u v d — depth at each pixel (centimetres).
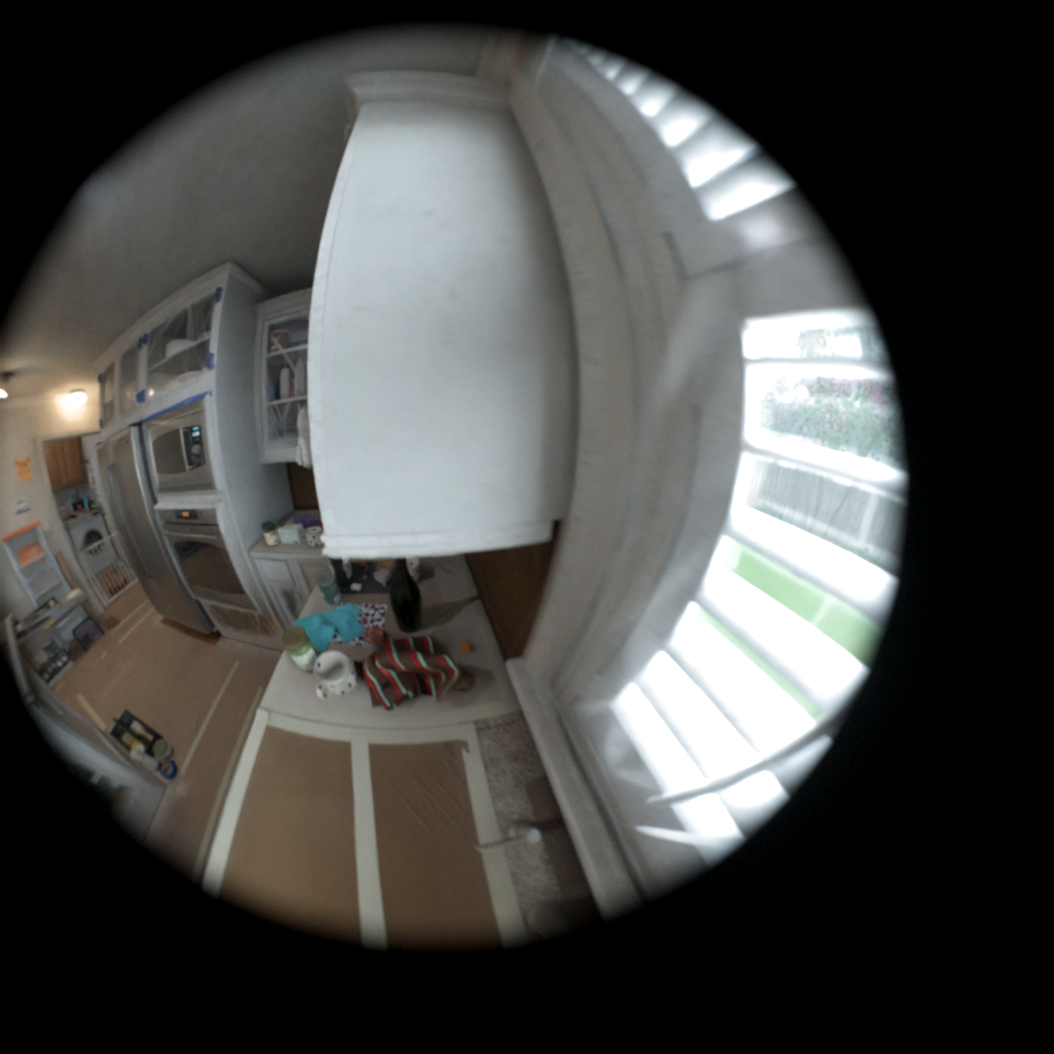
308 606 65.5
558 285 19.9
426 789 17.9
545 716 23.9
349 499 25.1
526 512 28.1
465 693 39.6
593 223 10.0
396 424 23.4
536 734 21.2
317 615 61.2
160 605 86.2
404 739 28.0
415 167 11.7
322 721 29.0
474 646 53.7
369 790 16.6
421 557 100.0
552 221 16.2
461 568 91.3
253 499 105.2
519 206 15.3
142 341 43.6
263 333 91.4
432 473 25.3
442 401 23.3
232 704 62.9
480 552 74.2
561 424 25.4
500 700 36.7
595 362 18.9
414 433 23.9
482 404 23.8
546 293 20.3
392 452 24.2
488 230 16.9
